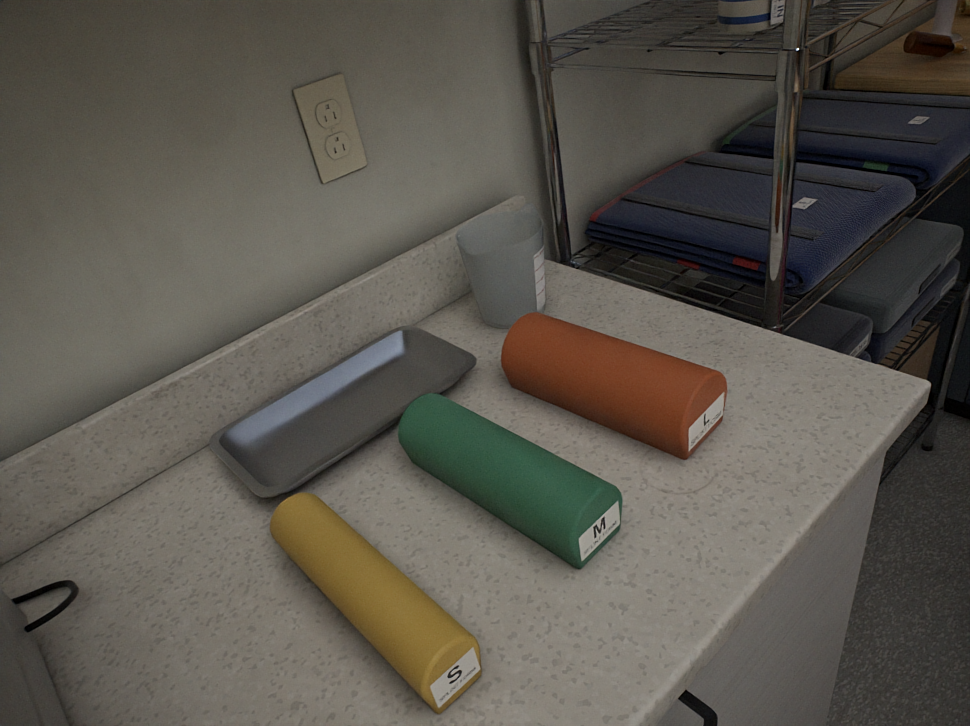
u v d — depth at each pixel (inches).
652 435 27.43
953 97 52.03
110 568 27.70
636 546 24.26
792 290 37.75
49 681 22.55
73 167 27.12
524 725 19.82
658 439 27.35
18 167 25.98
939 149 45.06
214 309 32.88
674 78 49.66
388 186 36.93
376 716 20.79
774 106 57.34
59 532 29.98
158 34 27.49
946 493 67.26
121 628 25.14
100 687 23.26
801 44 28.12
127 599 26.22
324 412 33.67
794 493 24.96
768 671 31.07
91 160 27.44
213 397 32.56
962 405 74.30
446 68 36.80
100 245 28.69
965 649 54.94
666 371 26.91
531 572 24.12
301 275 35.32
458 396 33.10
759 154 52.08
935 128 47.70
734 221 41.23
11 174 25.91
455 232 38.93
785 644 31.43
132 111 27.80
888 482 69.51
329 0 31.48
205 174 30.49
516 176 42.77
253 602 25.09
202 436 32.87
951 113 49.31
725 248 39.65
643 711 19.60
